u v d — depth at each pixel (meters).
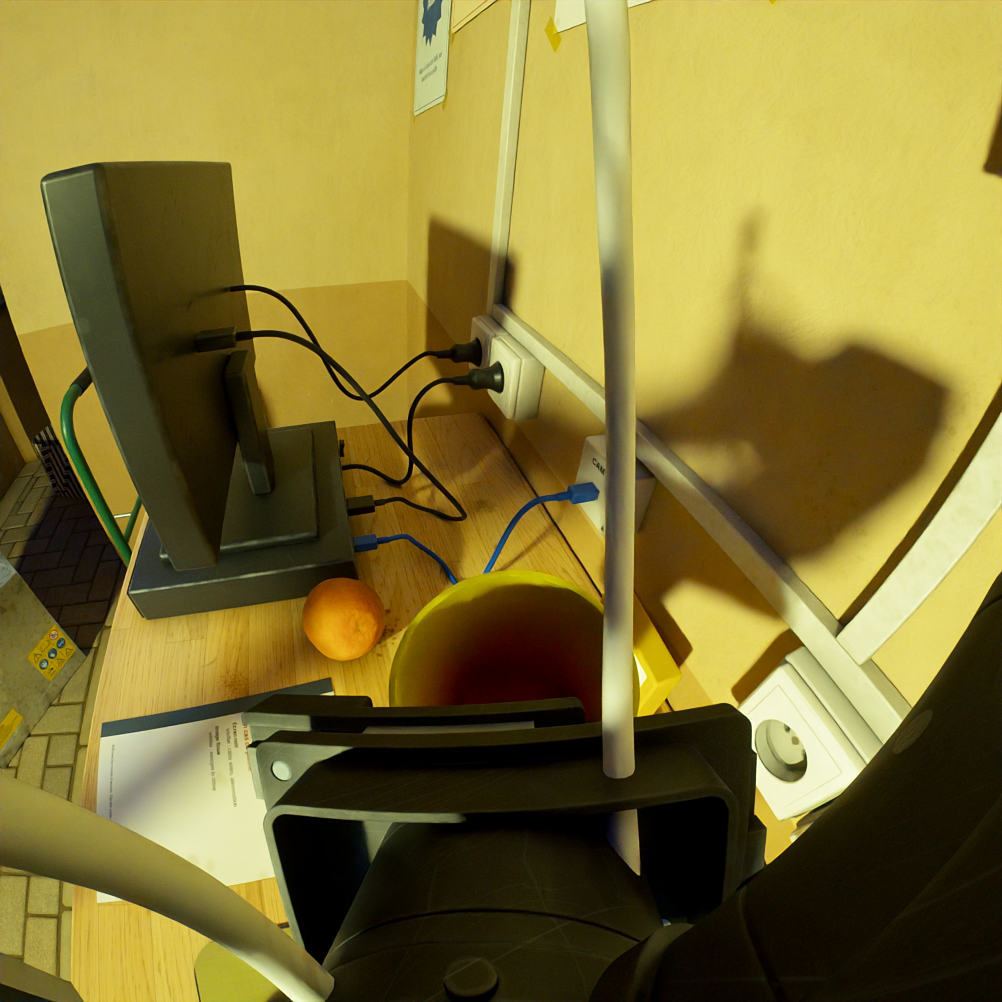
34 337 0.917
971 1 0.073
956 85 0.096
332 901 0.079
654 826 0.078
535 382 0.519
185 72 0.713
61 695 1.048
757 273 0.229
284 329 1.190
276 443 0.528
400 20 0.791
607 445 0.087
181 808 0.256
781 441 0.236
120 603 0.389
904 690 0.168
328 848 0.082
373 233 1.113
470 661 0.219
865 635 0.179
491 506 0.558
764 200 0.210
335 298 1.188
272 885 0.228
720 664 0.303
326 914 0.074
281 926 0.206
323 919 0.073
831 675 0.199
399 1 0.760
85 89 0.639
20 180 0.688
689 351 0.297
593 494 0.374
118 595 1.383
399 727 0.100
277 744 0.086
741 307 0.246
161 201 0.216
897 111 0.124
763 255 0.221
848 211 0.165
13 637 0.894
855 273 0.172
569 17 0.315
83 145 0.715
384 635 0.403
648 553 0.378
